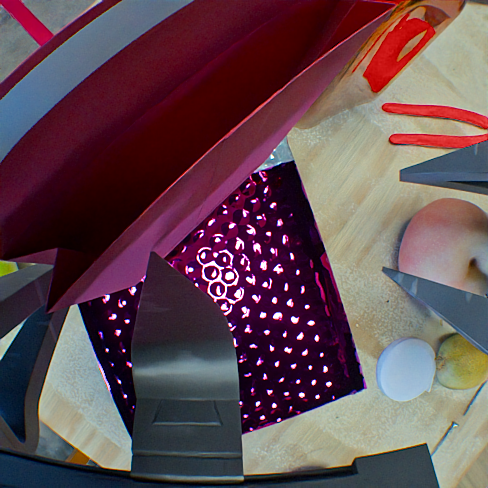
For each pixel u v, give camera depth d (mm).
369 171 310
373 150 311
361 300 301
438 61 326
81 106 53
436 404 301
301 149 306
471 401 300
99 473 61
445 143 307
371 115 314
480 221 234
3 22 1240
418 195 312
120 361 275
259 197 291
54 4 1263
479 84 329
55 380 277
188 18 55
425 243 250
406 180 146
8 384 101
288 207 294
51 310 74
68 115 52
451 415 301
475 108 325
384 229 307
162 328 81
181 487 58
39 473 55
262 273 286
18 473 54
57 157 60
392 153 313
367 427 294
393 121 315
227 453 63
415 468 59
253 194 291
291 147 306
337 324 293
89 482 56
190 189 102
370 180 309
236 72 101
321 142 308
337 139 309
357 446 292
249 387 280
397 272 134
